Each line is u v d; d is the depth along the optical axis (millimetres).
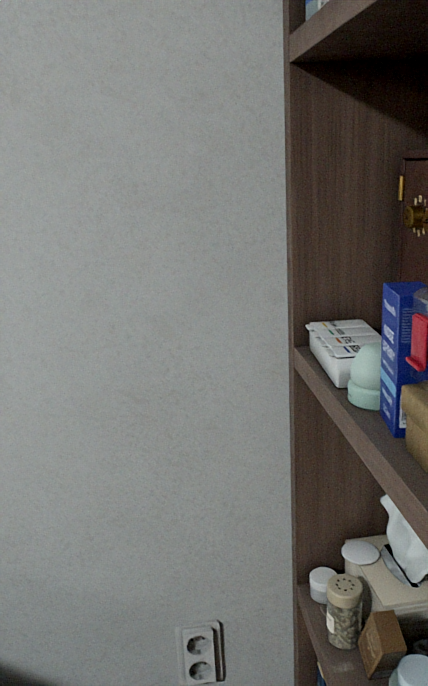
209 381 884
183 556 961
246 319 865
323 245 803
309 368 756
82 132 769
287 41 731
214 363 877
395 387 540
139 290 834
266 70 776
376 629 721
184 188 804
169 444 904
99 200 794
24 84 745
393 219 805
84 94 757
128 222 807
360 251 812
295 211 786
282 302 865
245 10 753
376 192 792
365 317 839
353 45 639
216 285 846
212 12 749
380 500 925
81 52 743
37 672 987
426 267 722
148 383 873
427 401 482
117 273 824
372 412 612
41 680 993
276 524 966
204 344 867
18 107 751
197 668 1023
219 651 1013
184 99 773
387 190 793
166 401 884
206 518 947
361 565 864
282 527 969
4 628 957
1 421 861
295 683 1027
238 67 771
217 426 906
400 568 869
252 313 864
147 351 860
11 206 783
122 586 962
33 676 989
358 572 873
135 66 755
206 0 745
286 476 944
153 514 933
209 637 990
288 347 866
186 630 989
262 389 898
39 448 880
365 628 762
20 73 741
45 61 741
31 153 768
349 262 814
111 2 732
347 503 919
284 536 974
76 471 897
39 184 780
